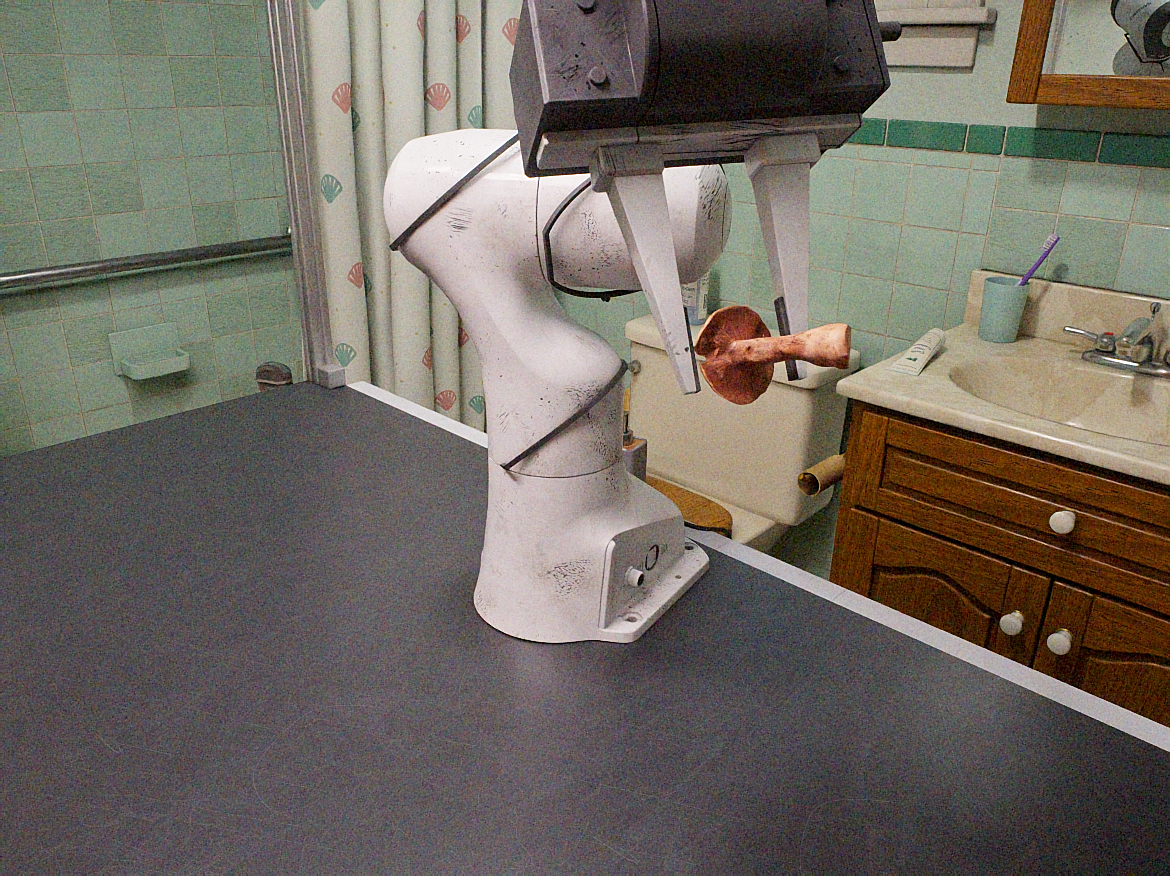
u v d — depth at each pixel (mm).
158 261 2076
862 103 342
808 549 2088
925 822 561
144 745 613
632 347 2009
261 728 630
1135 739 633
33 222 1933
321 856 531
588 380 665
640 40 300
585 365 666
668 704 660
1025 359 1485
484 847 538
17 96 1848
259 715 642
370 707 652
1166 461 1107
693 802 573
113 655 703
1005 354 1504
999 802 577
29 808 561
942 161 1639
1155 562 1136
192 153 2133
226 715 642
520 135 359
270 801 569
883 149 1707
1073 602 1219
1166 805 577
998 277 1582
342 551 855
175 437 1101
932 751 619
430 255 646
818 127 346
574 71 308
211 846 536
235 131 2193
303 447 1079
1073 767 607
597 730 633
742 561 855
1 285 1860
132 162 2043
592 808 567
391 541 874
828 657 715
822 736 631
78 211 1989
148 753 606
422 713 647
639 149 332
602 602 721
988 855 538
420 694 666
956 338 1586
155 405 2235
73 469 1013
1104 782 595
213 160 2173
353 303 1729
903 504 1355
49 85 1884
